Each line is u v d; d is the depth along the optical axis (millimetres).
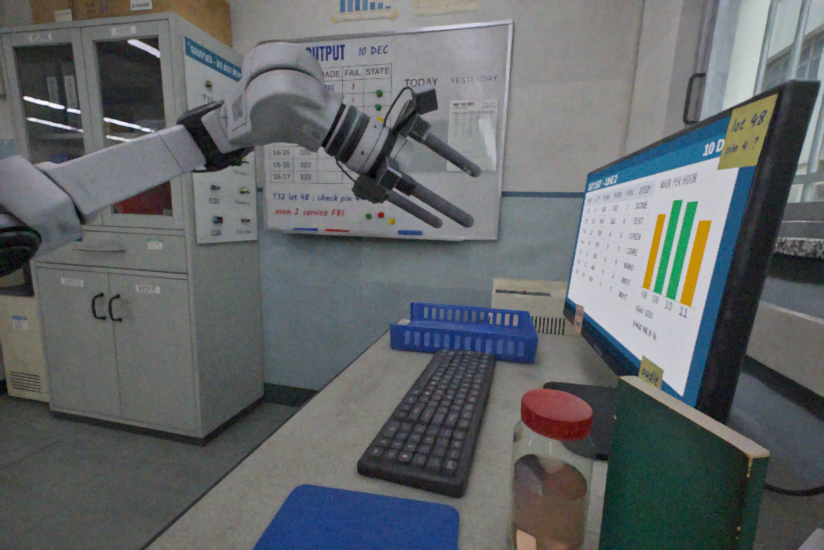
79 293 1743
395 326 888
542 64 1543
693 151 394
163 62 1458
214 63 1601
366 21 1688
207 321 1674
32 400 2092
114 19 1482
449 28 1588
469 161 503
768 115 294
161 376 1699
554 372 797
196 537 368
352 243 1863
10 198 501
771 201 293
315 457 491
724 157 340
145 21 1454
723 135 347
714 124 364
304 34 1766
